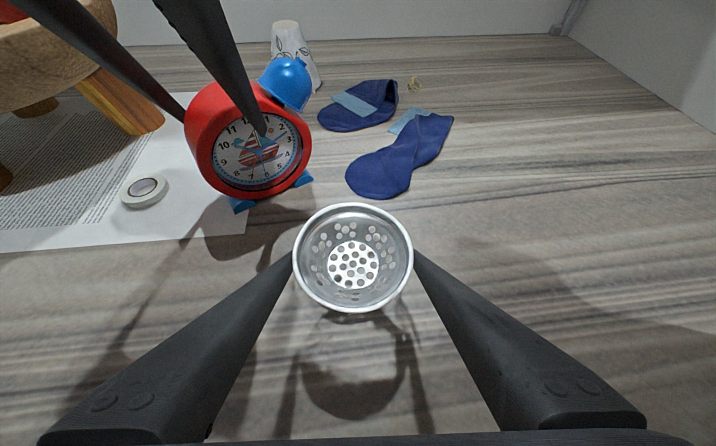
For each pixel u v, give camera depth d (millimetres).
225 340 85
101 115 394
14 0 138
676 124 398
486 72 492
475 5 555
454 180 321
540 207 297
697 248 267
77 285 236
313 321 220
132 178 304
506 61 521
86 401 60
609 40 516
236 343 90
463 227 279
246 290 118
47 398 186
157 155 342
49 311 222
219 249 260
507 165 338
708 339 215
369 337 213
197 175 321
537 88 458
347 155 346
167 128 376
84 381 193
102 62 176
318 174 325
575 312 227
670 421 183
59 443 54
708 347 212
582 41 571
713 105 382
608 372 200
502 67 505
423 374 198
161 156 341
